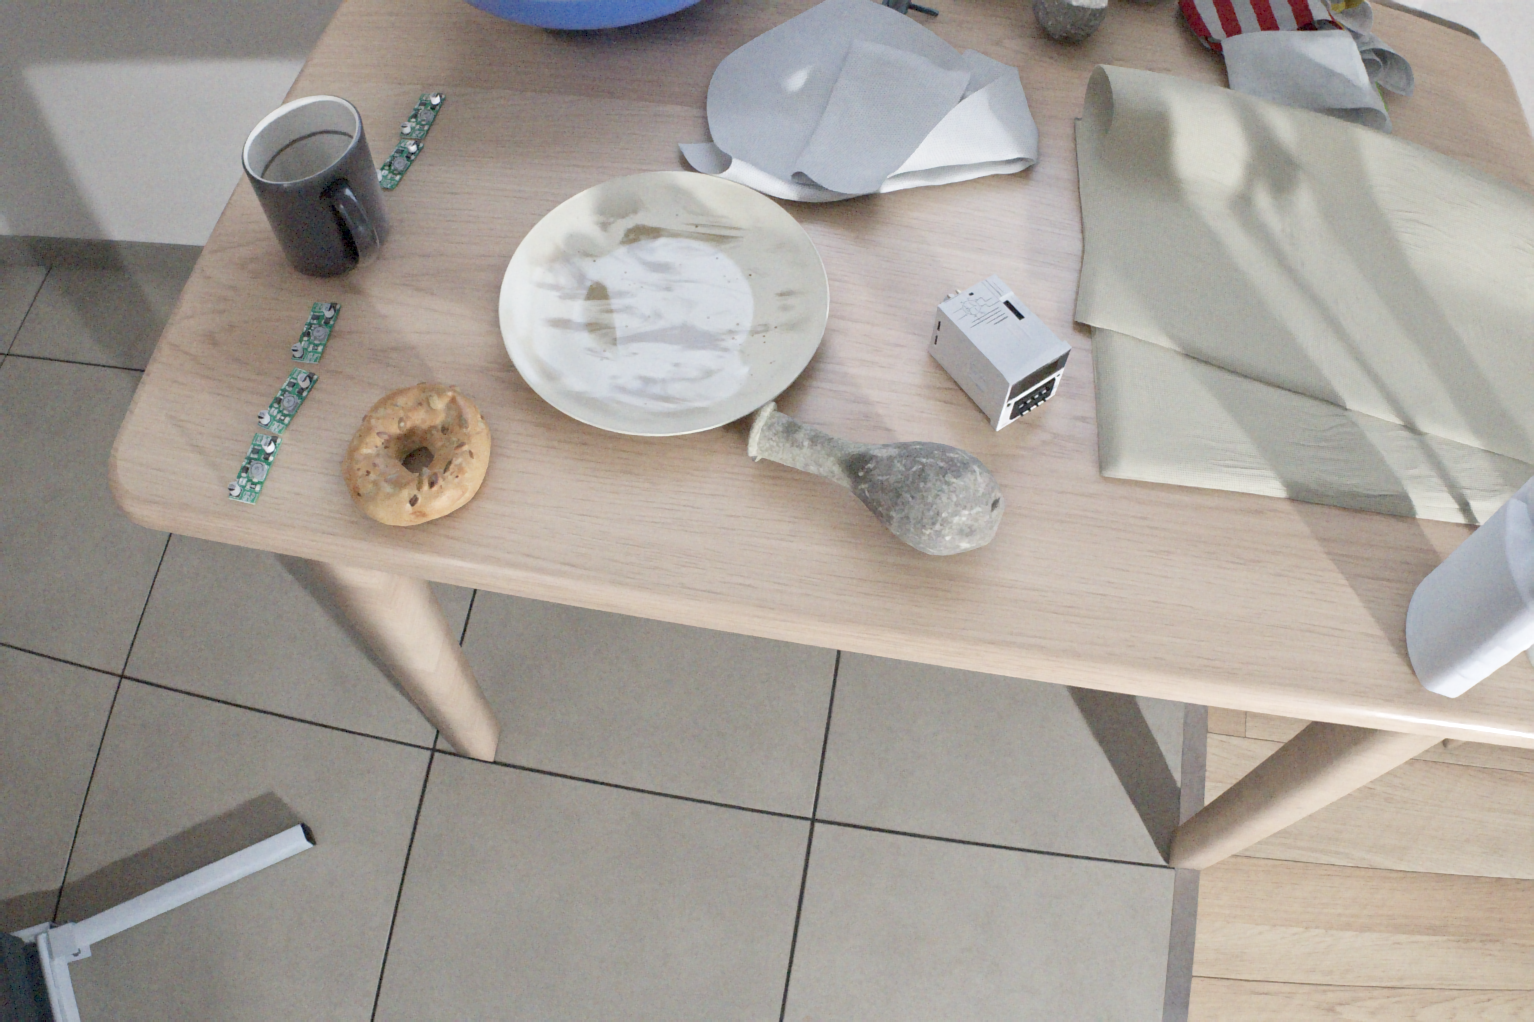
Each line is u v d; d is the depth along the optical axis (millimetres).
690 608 651
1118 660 643
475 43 836
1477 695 638
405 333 718
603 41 838
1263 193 778
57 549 1458
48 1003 1166
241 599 1440
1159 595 660
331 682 1399
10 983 1123
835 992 1269
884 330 729
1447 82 883
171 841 1301
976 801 1368
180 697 1380
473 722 1247
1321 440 703
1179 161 773
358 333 718
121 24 1191
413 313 725
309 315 721
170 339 714
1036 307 742
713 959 1281
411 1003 1241
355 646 1420
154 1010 1210
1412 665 643
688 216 751
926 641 646
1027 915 1311
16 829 1289
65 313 1630
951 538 627
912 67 799
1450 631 600
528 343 700
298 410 693
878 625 647
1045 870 1334
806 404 704
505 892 1302
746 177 739
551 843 1329
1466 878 1330
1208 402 711
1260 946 1296
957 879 1328
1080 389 717
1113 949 1295
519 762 1368
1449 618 600
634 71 824
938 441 697
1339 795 1001
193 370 704
